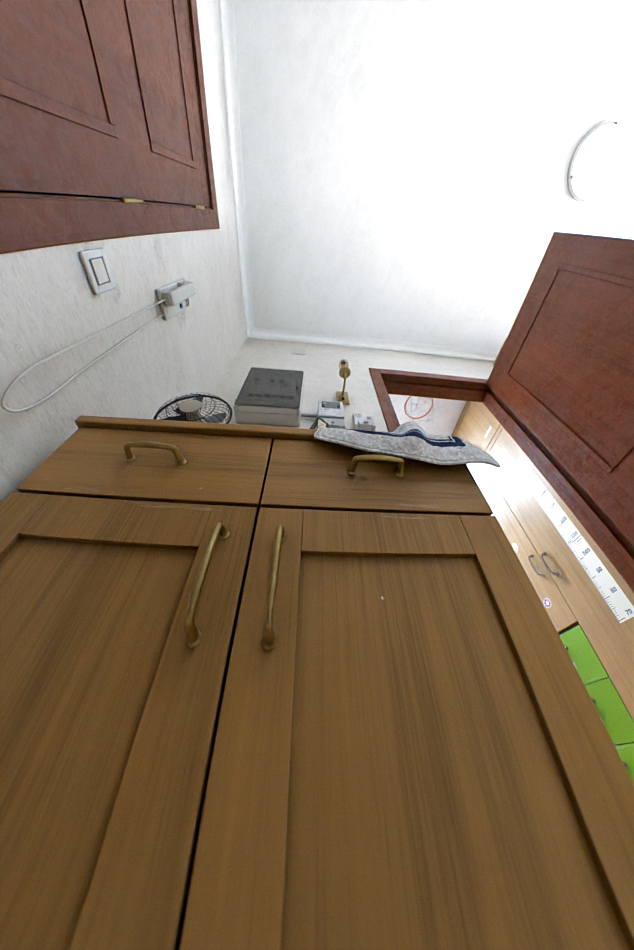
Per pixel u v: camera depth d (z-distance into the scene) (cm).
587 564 125.1
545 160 139.2
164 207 80.0
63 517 35.8
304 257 170.8
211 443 50.4
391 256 171.2
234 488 43.0
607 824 18.9
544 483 154.3
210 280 123.7
